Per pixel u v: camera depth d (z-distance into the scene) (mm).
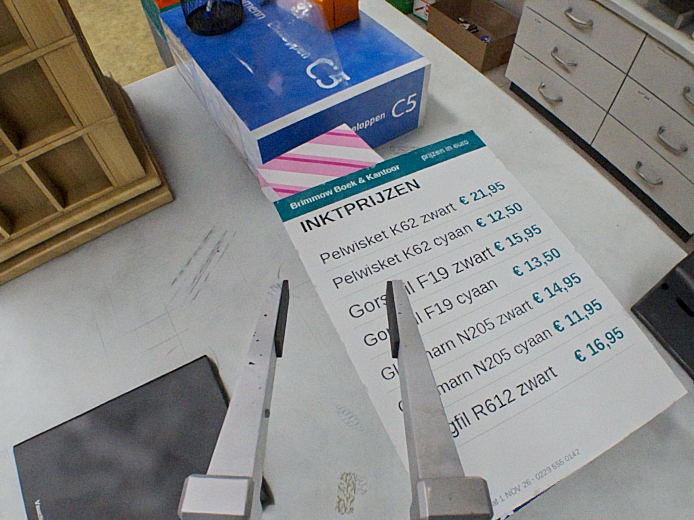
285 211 400
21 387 440
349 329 340
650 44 1258
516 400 308
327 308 350
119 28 2679
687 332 402
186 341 464
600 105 1536
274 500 383
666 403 299
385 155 593
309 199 406
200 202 561
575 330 333
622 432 291
